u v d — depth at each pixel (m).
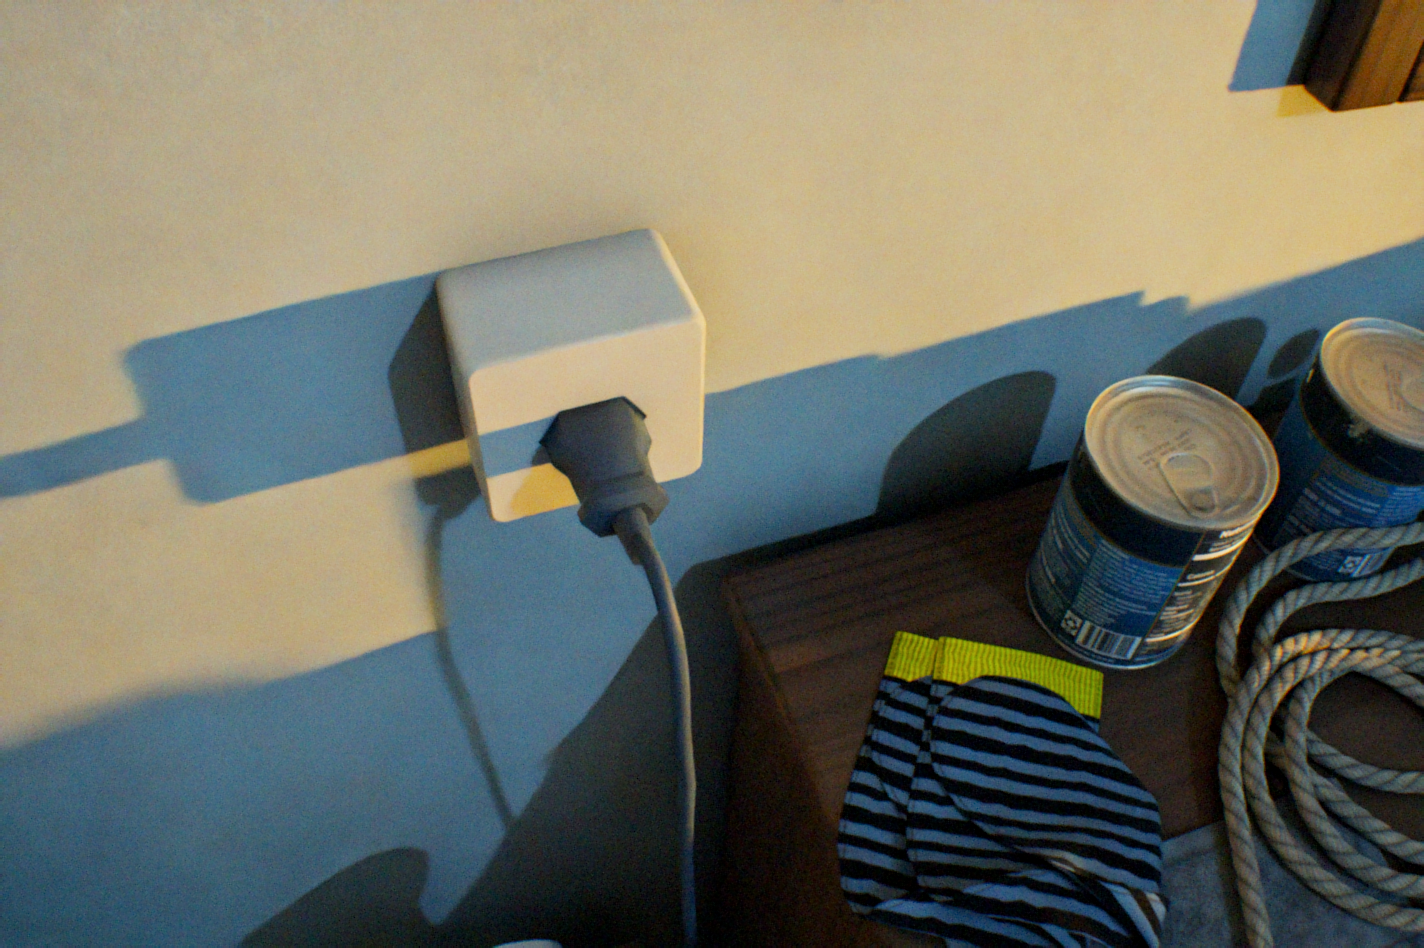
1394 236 0.609
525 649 0.610
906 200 0.466
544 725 0.676
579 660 0.636
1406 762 0.506
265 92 0.340
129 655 0.507
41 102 0.314
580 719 0.684
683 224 0.436
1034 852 0.456
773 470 0.568
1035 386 0.592
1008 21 0.415
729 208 0.438
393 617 0.552
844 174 0.445
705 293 0.467
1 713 0.505
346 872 0.735
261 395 0.426
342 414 0.447
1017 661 0.539
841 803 0.496
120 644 0.499
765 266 0.467
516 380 0.393
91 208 0.346
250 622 0.519
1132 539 0.477
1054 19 0.421
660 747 0.746
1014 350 0.564
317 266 0.394
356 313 0.414
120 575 0.468
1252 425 0.498
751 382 0.516
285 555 0.494
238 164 0.354
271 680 0.556
